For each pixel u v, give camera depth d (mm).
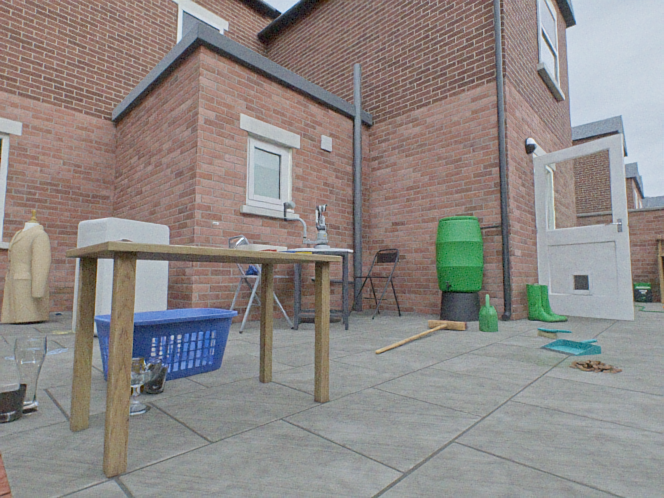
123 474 810
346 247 4754
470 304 3673
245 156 3687
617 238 3845
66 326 3205
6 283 3318
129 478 791
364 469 830
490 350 2202
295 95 4233
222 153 3501
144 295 2844
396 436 1003
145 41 5490
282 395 1350
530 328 3164
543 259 4484
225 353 2091
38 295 3291
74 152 4757
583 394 1373
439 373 1668
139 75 5400
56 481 778
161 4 5698
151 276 2903
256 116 3815
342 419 1122
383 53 5140
